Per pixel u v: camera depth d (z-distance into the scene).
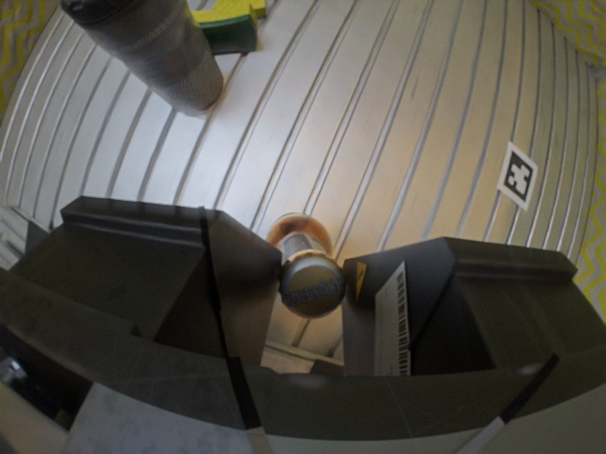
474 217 0.342
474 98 0.326
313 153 0.316
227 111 0.303
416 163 0.330
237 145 0.308
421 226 0.336
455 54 0.317
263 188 0.315
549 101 0.339
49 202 0.288
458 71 0.320
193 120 0.300
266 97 0.316
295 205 0.320
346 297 0.100
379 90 0.315
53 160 0.283
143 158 0.298
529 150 0.351
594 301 0.304
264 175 0.314
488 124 0.344
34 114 0.269
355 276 0.088
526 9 0.318
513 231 0.351
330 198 0.323
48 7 0.225
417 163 0.328
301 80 0.306
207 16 0.228
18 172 0.275
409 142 0.324
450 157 0.343
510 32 0.321
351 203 0.325
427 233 0.339
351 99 0.325
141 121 0.293
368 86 0.313
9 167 0.271
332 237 0.327
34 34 0.235
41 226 0.280
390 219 0.343
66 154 0.285
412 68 0.315
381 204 0.328
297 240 0.141
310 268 0.094
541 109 0.338
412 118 0.321
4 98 0.242
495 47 0.321
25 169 0.277
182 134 0.300
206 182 0.309
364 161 0.322
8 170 0.271
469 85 0.336
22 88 0.257
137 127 0.293
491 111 0.342
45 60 0.259
